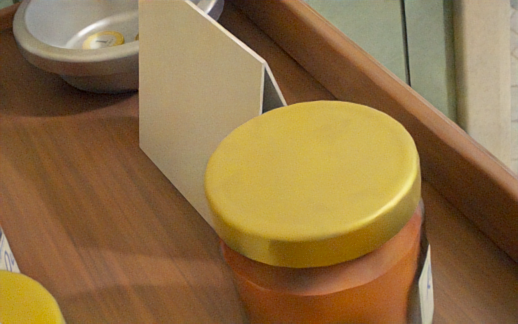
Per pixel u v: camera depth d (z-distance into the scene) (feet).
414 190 1.002
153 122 1.514
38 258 1.419
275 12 1.693
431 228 1.346
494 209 1.261
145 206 1.472
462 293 1.248
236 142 1.083
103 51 1.600
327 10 2.571
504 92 2.951
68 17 1.841
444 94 2.909
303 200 0.992
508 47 2.873
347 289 1.002
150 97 1.503
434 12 2.735
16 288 0.958
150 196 1.488
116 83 1.675
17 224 1.485
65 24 1.835
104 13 1.881
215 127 1.333
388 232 0.982
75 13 1.851
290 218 0.976
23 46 1.665
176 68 1.399
